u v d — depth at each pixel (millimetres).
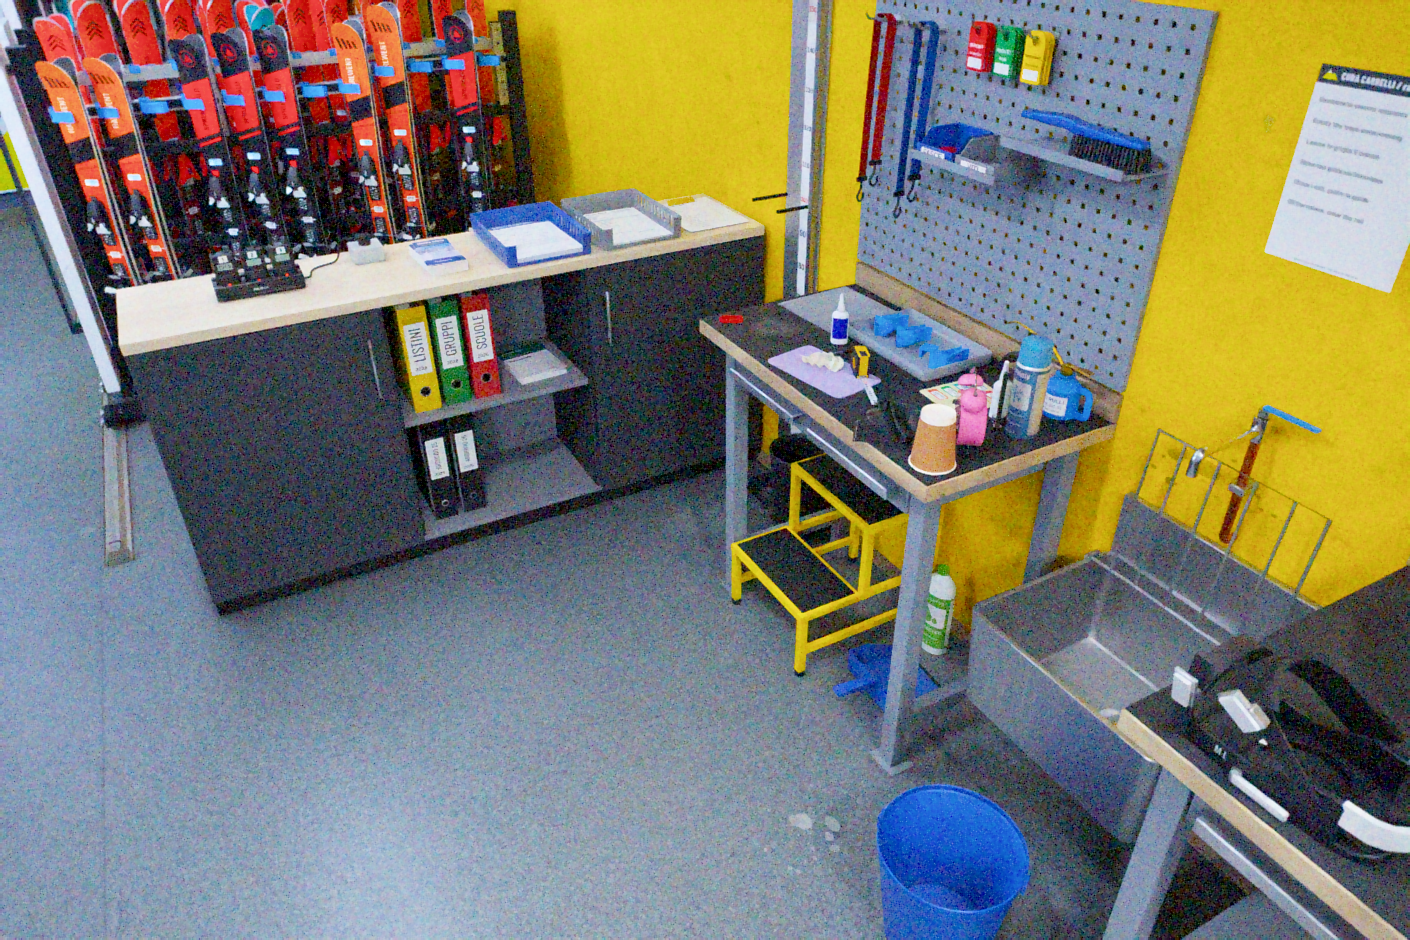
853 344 2323
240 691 2542
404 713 2470
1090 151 1761
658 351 3026
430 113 3931
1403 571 1521
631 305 2902
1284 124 1542
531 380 2965
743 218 3040
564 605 2824
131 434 3700
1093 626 2146
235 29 3444
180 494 2520
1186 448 1802
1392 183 1425
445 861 2103
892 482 1972
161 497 3328
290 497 2669
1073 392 1968
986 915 1718
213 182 3565
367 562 2949
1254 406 1715
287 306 2478
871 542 2451
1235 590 1826
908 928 1809
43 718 2467
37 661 2645
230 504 2597
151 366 2343
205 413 2455
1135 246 1830
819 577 2589
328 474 2691
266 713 2475
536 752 2358
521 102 4074
